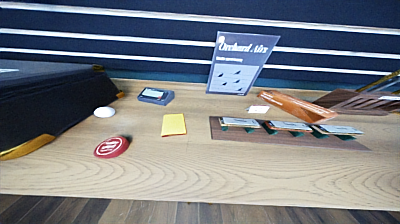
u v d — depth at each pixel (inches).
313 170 6.33
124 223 19.58
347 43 11.70
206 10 9.80
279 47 12.74
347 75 15.31
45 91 6.62
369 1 8.88
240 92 16.76
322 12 9.59
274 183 5.55
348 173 6.29
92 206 21.40
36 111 6.30
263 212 22.10
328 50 12.45
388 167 6.81
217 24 10.69
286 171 6.17
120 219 20.01
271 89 17.82
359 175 6.21
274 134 8.32
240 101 15.22
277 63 14.13
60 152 6.43
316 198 5.05
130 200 22.60
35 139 6.33
